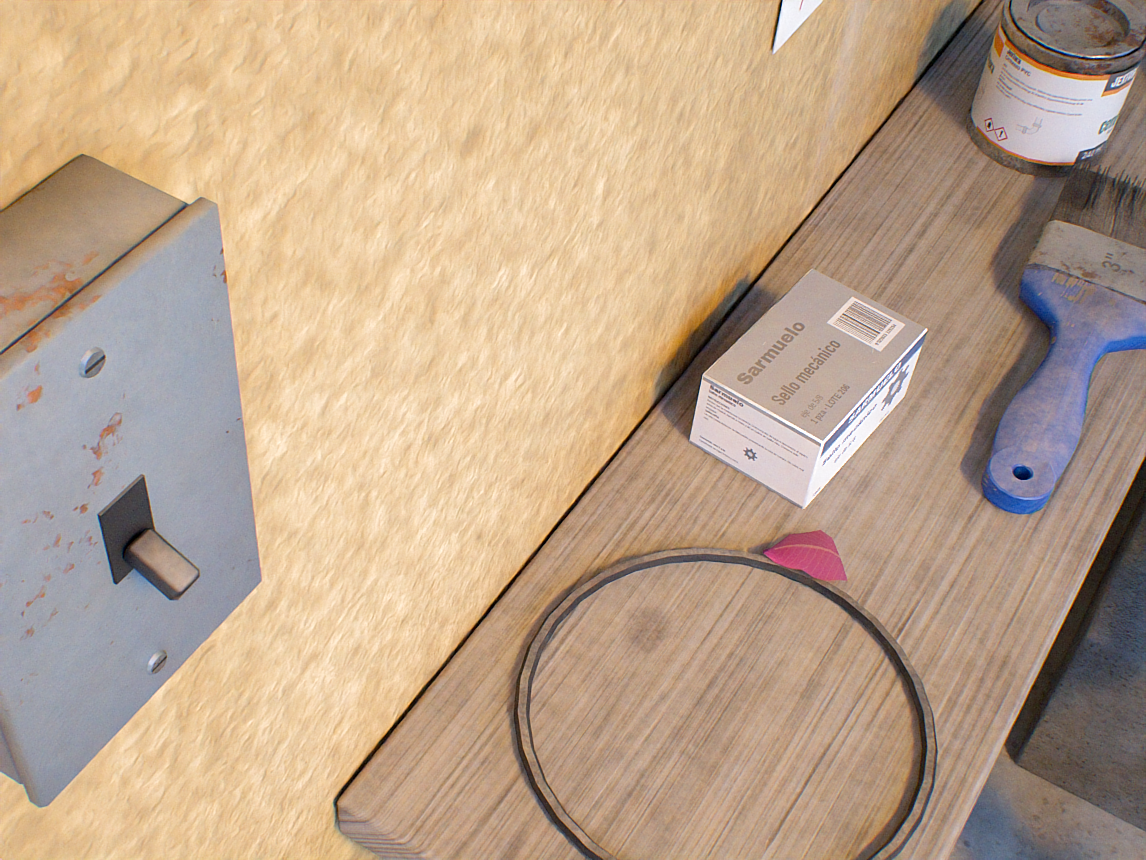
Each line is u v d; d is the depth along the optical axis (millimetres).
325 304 407
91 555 300
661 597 649
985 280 792
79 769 334
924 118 879
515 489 607
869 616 643
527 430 589
